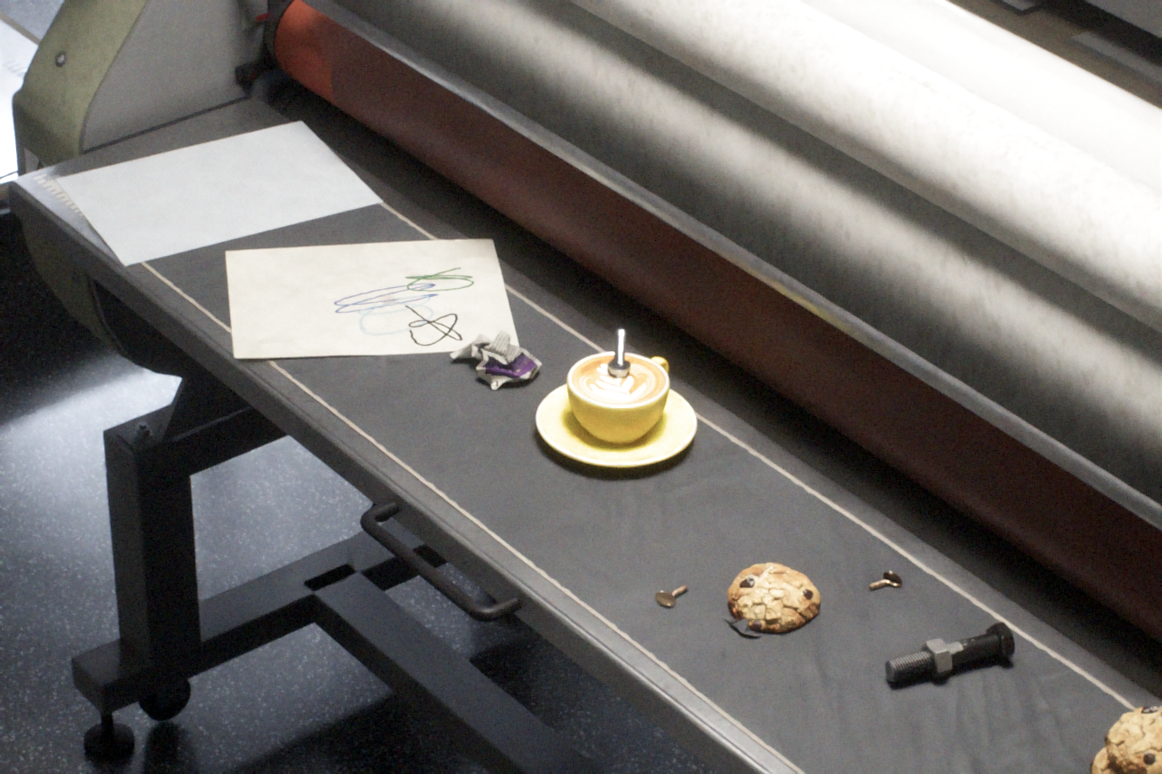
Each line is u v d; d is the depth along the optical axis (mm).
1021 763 2242
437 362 2719
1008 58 2632
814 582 2440
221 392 3401
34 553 3943
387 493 2559
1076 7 5214
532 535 2487
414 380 2691
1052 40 5088
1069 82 2589
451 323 2779
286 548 3974
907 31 2701
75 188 2991
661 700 2311
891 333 2417
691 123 2649
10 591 3866
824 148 2569
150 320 2831
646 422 2568
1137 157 2508
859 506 2540
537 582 2431
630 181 2637
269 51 3176
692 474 2574
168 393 4299
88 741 3583
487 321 2784
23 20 5393
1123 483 2241
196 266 2859
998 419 2332
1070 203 2294
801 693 2311
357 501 4076
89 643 3776
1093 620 2422
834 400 2565
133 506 3400
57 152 3133
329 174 3028
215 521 4023
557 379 2700
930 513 2552
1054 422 2300
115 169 3028
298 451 4179
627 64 2727
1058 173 2314
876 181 2523
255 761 3585
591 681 3746
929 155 2396
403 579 3770
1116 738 2193
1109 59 5015
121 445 3374
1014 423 2319
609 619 2389
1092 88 2578
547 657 3786
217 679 3722
